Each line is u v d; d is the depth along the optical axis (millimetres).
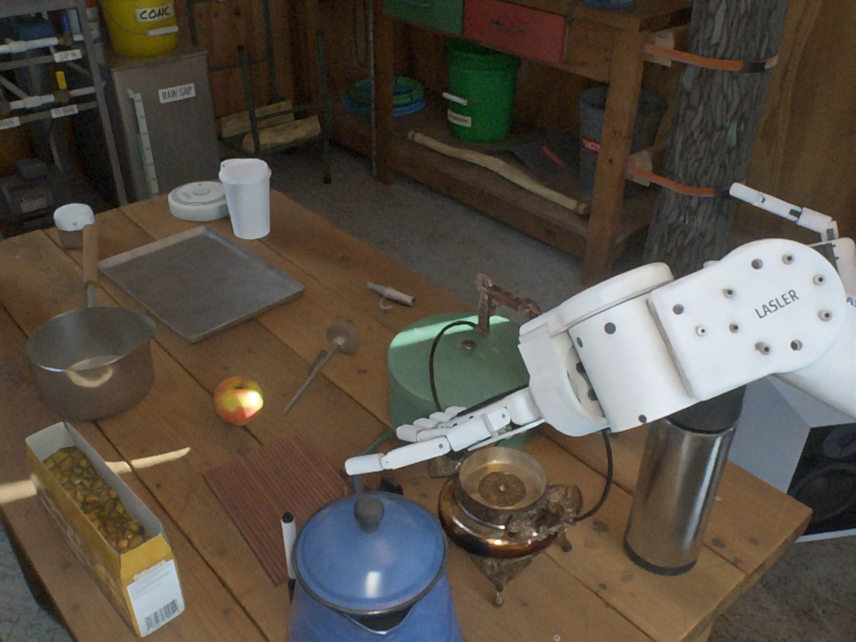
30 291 1264
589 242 2657
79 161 3322
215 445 974
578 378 609
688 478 740
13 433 988
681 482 745
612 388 526
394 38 3906
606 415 545
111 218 1479
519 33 2537
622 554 842
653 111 2665
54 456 846
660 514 776
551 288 2736
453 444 597
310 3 3717
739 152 2269
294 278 1306
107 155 2903
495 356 982
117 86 2624
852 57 2498
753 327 487
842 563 1773
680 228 2388
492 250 2956
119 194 2767
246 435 989
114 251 1375
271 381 1080
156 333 1171
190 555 835
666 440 733
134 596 721
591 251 2664
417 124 3481
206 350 1137
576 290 2727
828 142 2647
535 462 812
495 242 3009
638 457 965
